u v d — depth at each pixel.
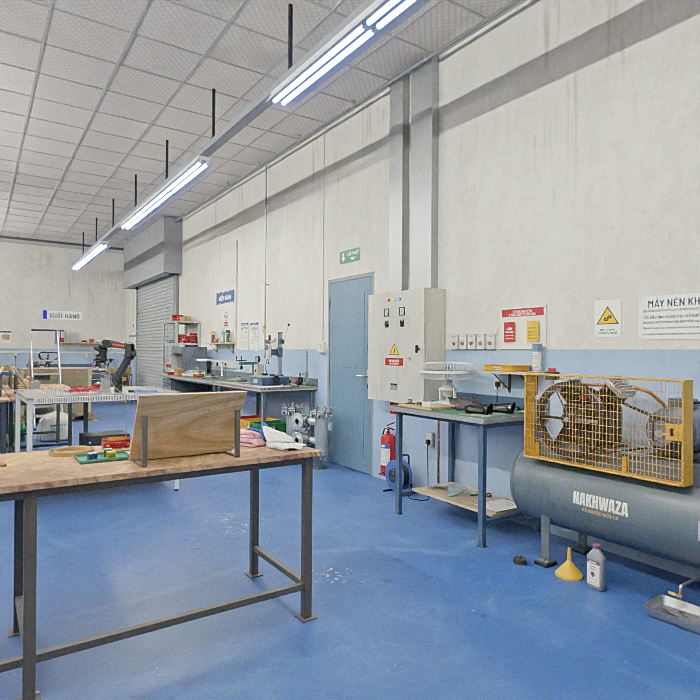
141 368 13.200
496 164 4.310
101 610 2.684
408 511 4.385
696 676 2.168
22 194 9.330
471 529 3.949
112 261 14.800
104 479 2.079
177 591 2.901
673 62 3.216
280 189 7.389
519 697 2.029
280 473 5.715
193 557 3.379
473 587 2.975
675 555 2.699
